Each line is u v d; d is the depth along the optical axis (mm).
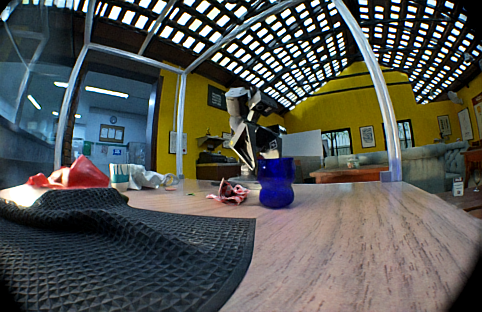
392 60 2782
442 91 1793
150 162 2081
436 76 1656
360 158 1471
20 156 294
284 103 5494
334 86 4765
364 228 130
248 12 1952
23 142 323
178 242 121
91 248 89
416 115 2665
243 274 93
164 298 60
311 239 141
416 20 784
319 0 1945
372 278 54
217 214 267
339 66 4262
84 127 4758
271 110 393
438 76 1577
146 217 216
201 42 2371
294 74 4105
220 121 3317
